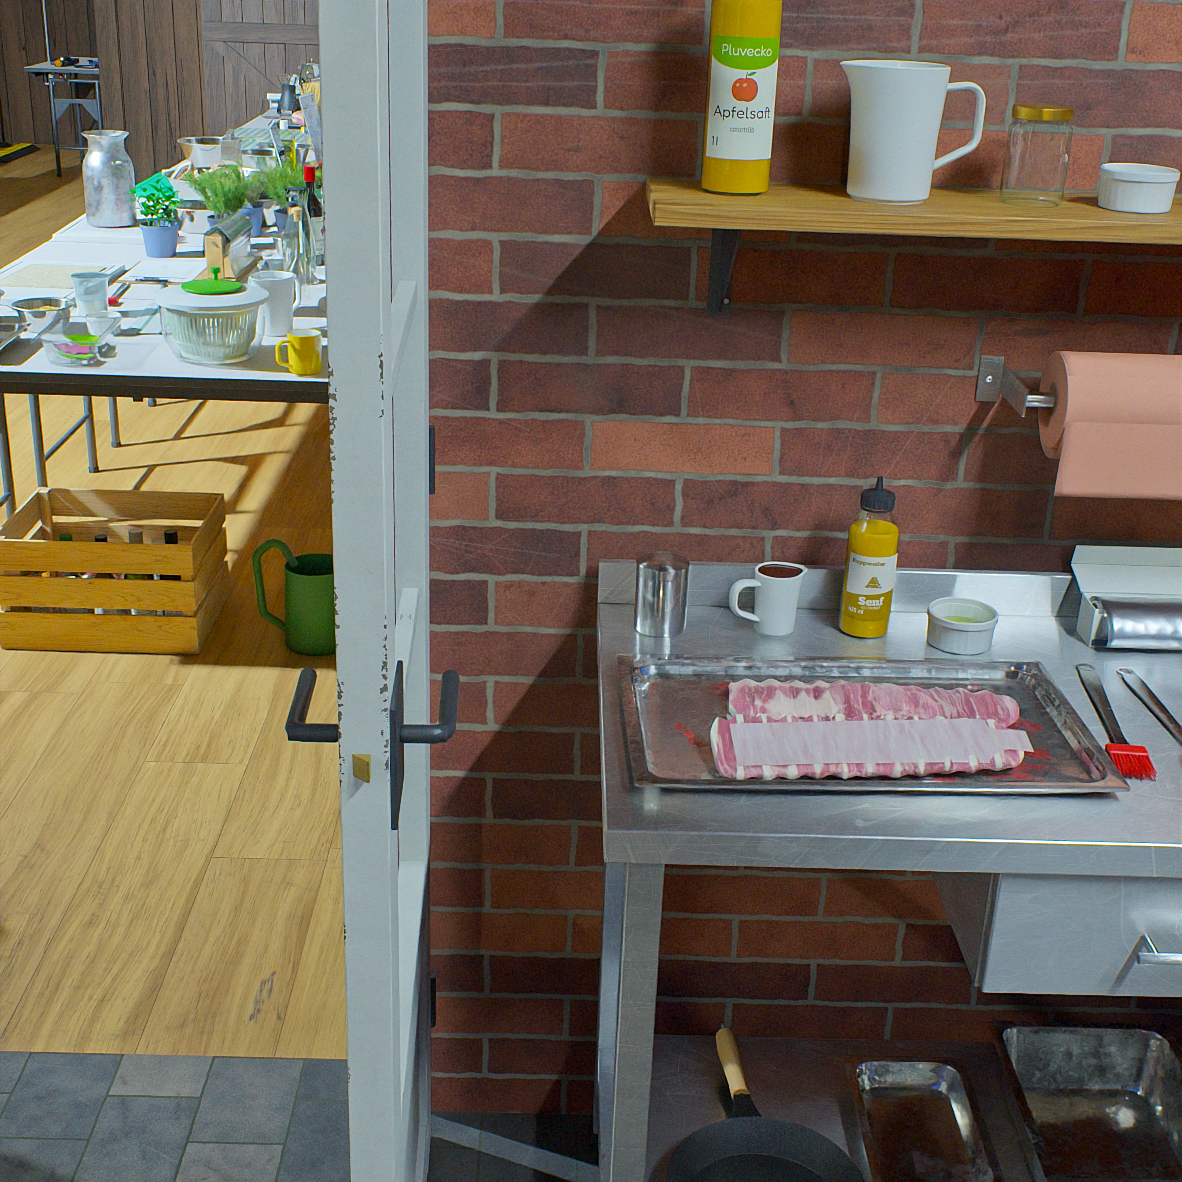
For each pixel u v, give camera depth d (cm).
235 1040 266.1
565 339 204.1
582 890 236.3
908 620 212.9
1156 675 199.5
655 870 165.4
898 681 195.0
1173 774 175.7
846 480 211.7
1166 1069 226.3
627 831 160.7
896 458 210.6
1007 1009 245.2
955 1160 217.5
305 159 686.4
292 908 302.1
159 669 395.6
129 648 402.7
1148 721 187.5
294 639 405.7
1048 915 166.4
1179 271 201.3
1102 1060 230.9
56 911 298.5
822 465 210.9
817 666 195.4
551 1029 246.1
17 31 1236.5
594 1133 243.3
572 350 204.6
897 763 171.0
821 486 212.0
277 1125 247.7
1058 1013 245.6
